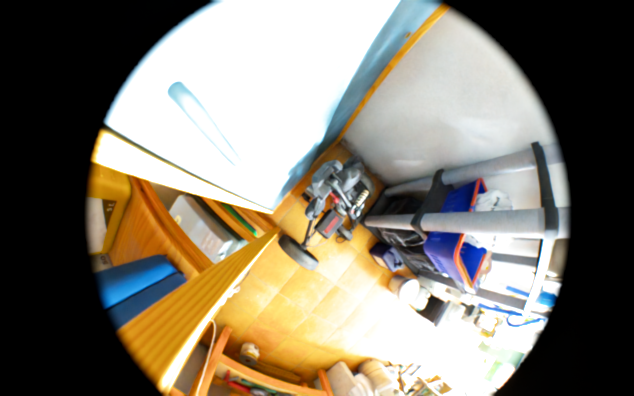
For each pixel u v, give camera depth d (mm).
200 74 55
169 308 52
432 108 479
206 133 80
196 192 156
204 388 267
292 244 810
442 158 658
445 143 574
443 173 650
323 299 1120
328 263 1137
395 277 1258
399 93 528
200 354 684
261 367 895
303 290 1083
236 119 139
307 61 138
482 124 343
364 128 883
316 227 880
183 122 77
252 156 247
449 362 1841
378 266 1247
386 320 1273
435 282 1120
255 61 86
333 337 1131
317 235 1121
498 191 384
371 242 1233
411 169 903
